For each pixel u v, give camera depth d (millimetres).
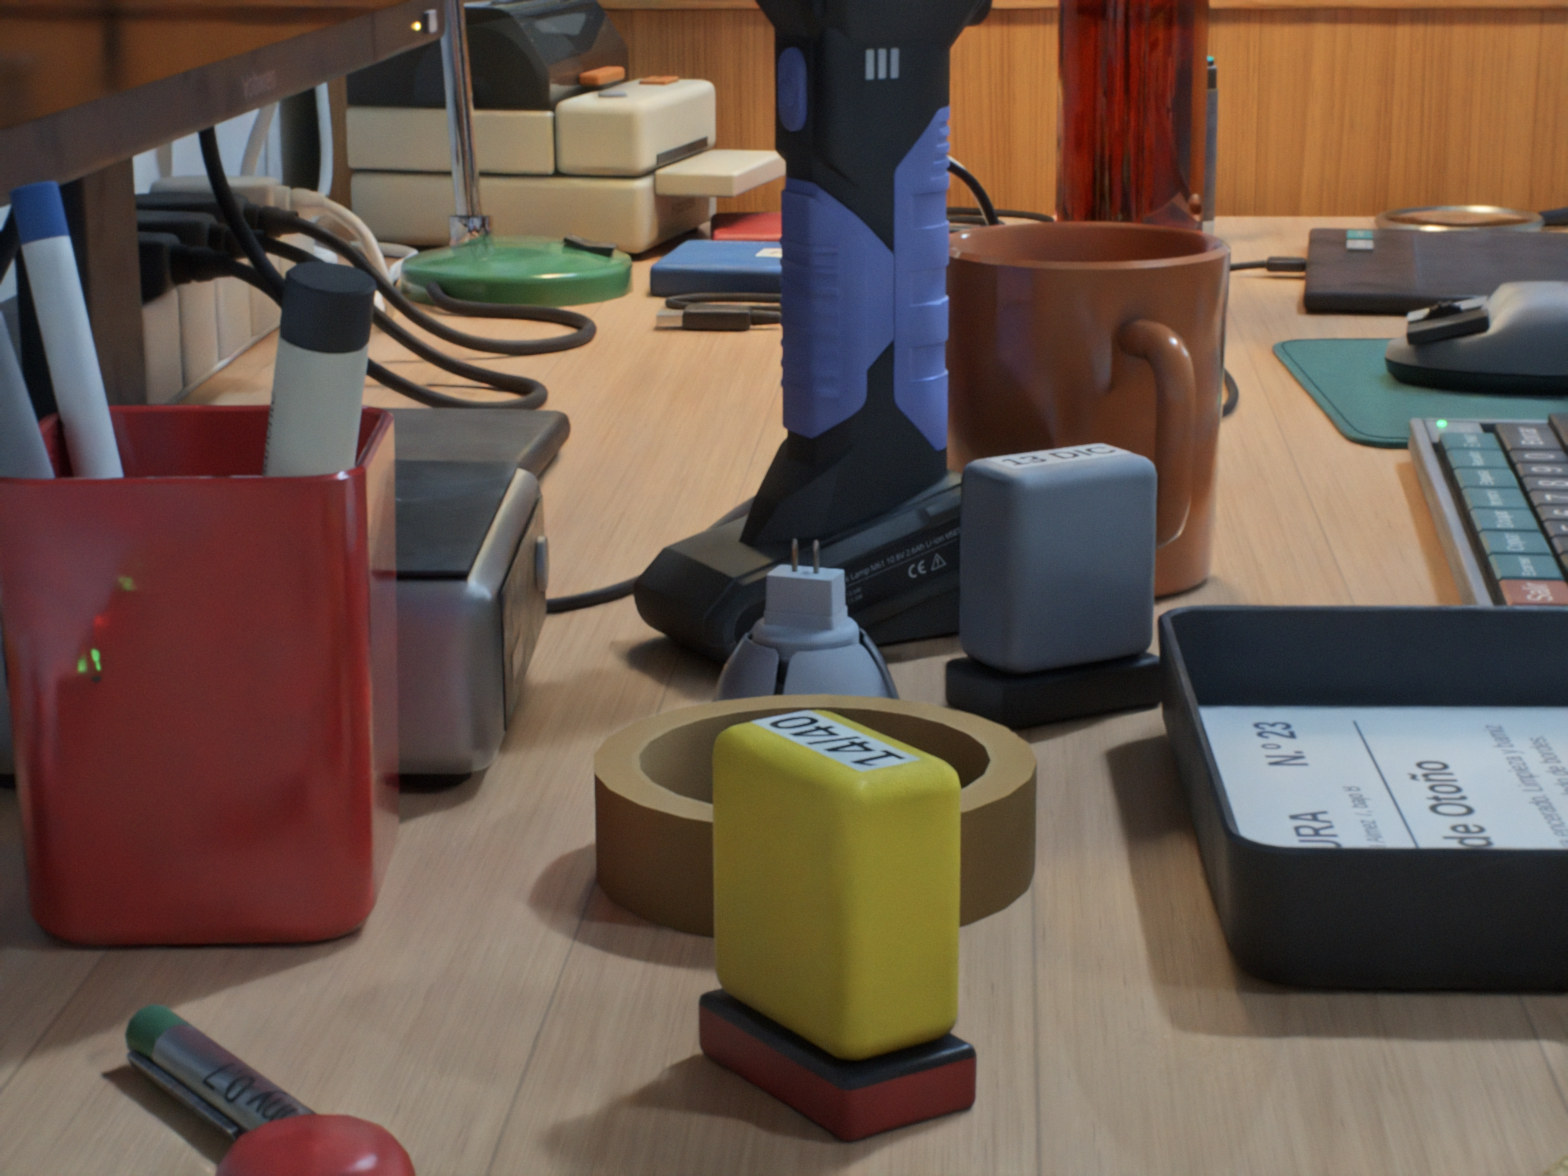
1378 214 1565
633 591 870
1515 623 736
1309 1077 545
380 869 621
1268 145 1631
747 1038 540
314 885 601
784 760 522
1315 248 1434
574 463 1037
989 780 630
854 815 507
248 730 592
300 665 589
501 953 604
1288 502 975
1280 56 1619
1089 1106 533
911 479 809
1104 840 666
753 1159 513
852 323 790
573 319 1291
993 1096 537
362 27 1051
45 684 589
